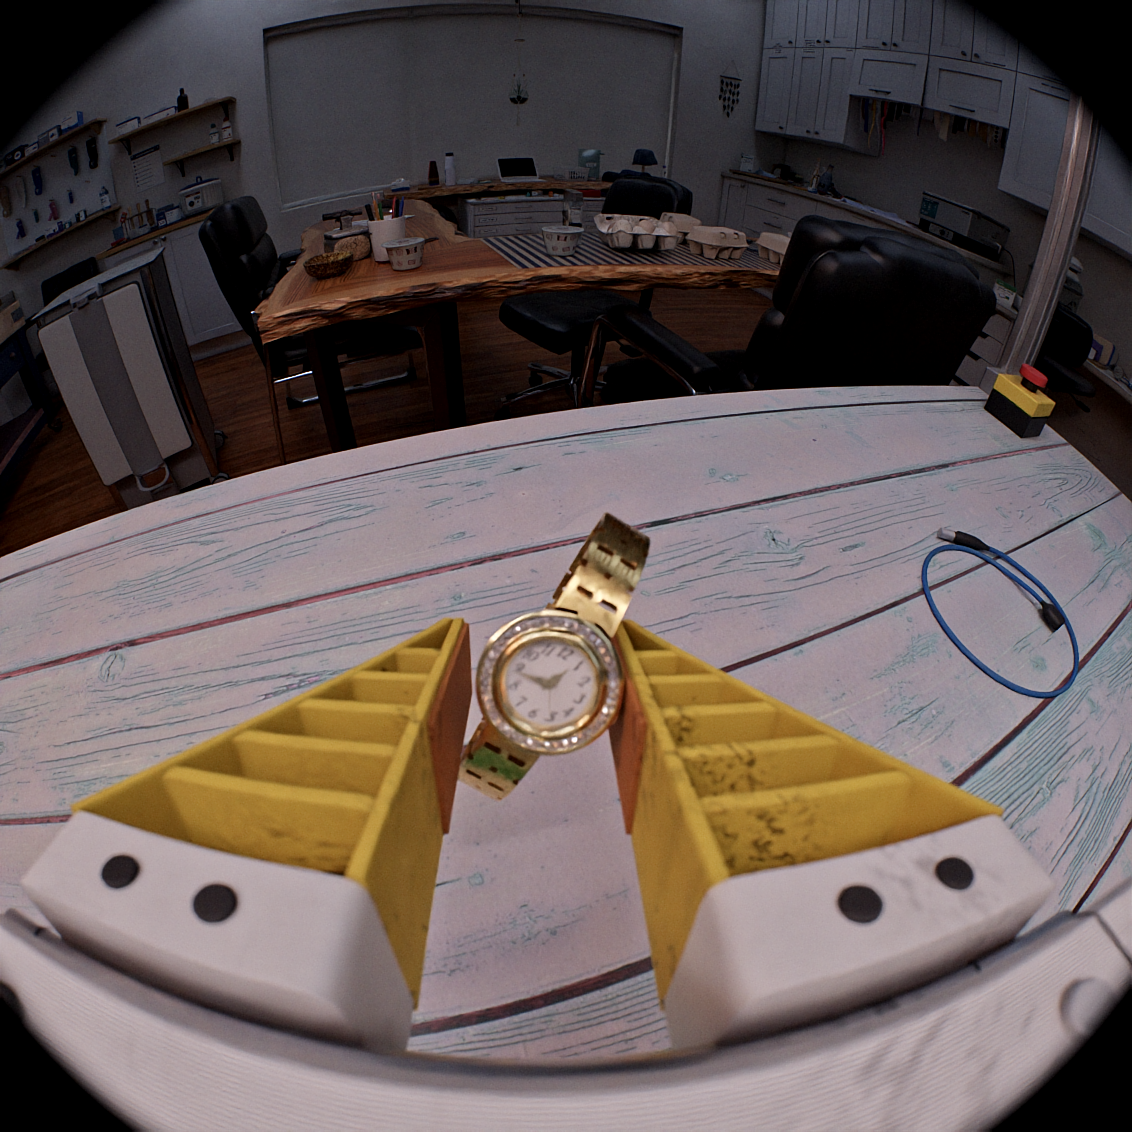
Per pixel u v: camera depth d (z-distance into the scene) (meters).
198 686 0.222
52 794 0.165
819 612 0.268
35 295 1.978
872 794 0.050
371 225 0.907
